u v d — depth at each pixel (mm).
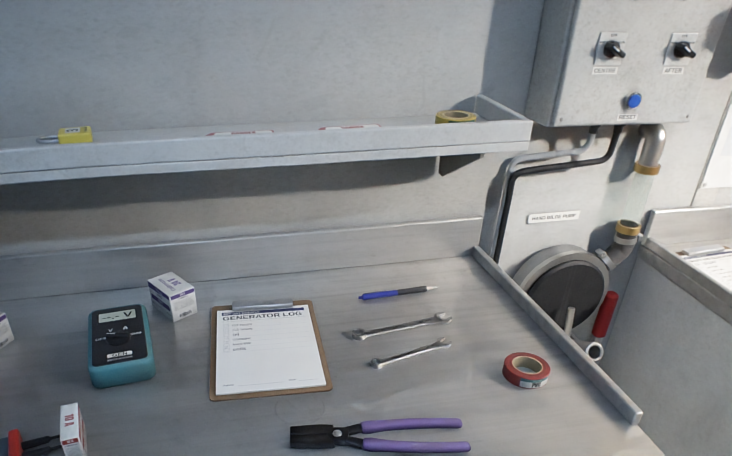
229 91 887
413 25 890
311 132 773
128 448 699
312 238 1034
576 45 866
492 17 907
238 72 874
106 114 867
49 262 955
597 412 760
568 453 699
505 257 1176
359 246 1064
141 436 716
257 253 1027
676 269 1138
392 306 973
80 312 948
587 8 838
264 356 843
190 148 750
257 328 903
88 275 983
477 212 1103
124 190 937
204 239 998
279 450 698
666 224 1197
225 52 855
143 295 994
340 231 1038
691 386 1137
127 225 970
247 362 831
